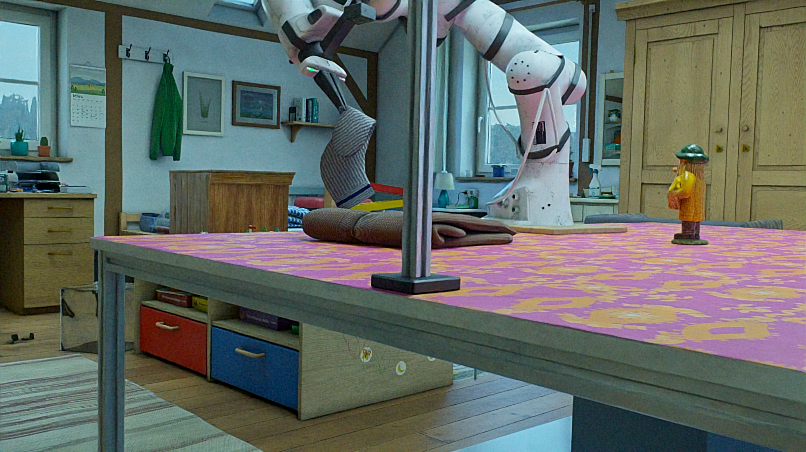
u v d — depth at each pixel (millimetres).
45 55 5390
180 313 3368
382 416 2766
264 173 4185
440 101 6563
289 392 2767
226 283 913
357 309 722
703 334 512
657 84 4610
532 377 565
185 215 4502
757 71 4185
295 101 6615
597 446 1560
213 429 2549
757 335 513
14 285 4667
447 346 636
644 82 4668
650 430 1469
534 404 2968
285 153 6631
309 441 2480
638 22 4688
